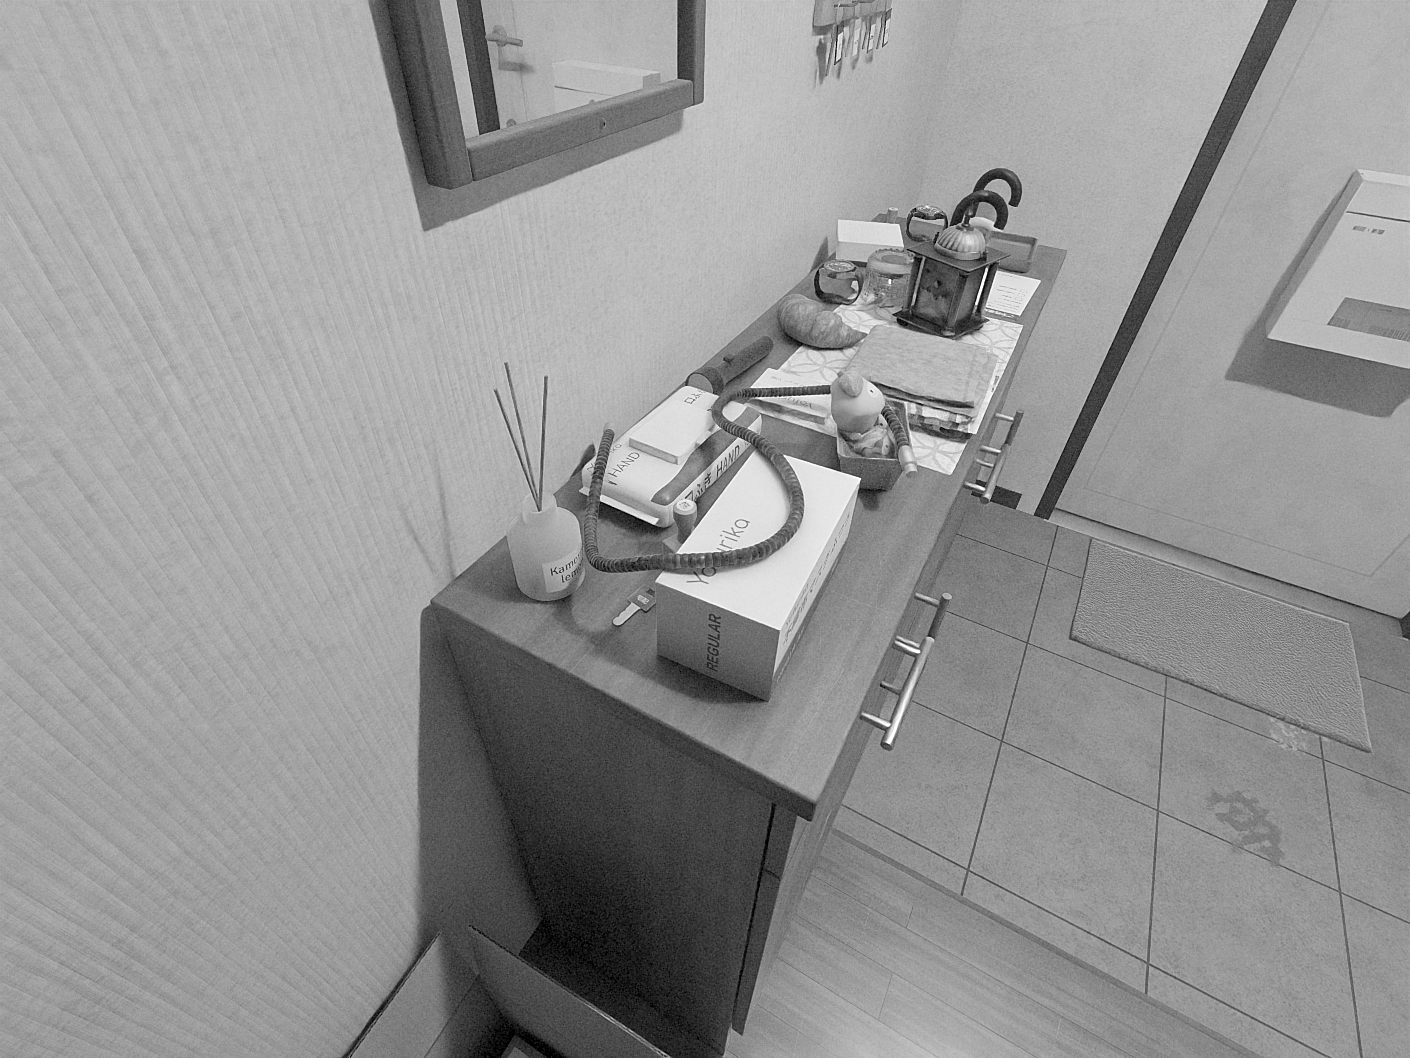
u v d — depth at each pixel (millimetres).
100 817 417
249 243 379
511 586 610
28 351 313
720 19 697
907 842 1294
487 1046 970
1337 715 1518
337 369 454
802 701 530
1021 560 1870
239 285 382
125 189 324
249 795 511
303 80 375
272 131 370
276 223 388
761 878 601
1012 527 1970
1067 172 1501
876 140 1256
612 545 652
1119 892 1238
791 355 940
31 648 354
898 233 1123
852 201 1256
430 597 612
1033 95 1453
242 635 460
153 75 318
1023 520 1995
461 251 510
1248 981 1140
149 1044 509
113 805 422
